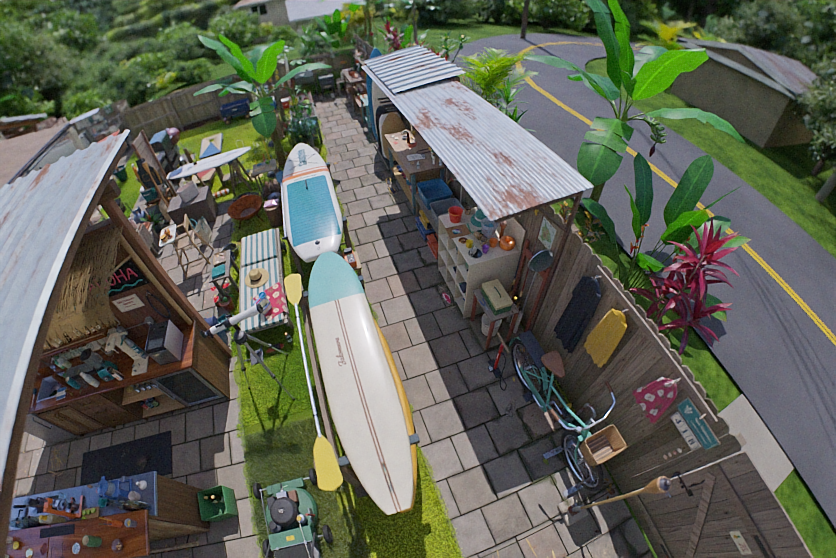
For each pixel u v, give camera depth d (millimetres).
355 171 6769
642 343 2343
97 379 2831
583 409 3131
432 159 5310
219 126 9042
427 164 5263
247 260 4681
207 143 7885
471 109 3452
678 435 2116
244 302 4186
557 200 2509
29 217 1680
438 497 3065
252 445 3296
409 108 3654
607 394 2914
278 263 4704
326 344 2968
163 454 3202
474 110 3429
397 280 4866
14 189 1958
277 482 3119
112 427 3296
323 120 8608
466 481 3161
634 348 2442
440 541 2792
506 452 3336
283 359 4065
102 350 2921
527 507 2963
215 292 4783
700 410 1866
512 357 3875
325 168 5371
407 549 2734
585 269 2811
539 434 3441
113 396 2973
